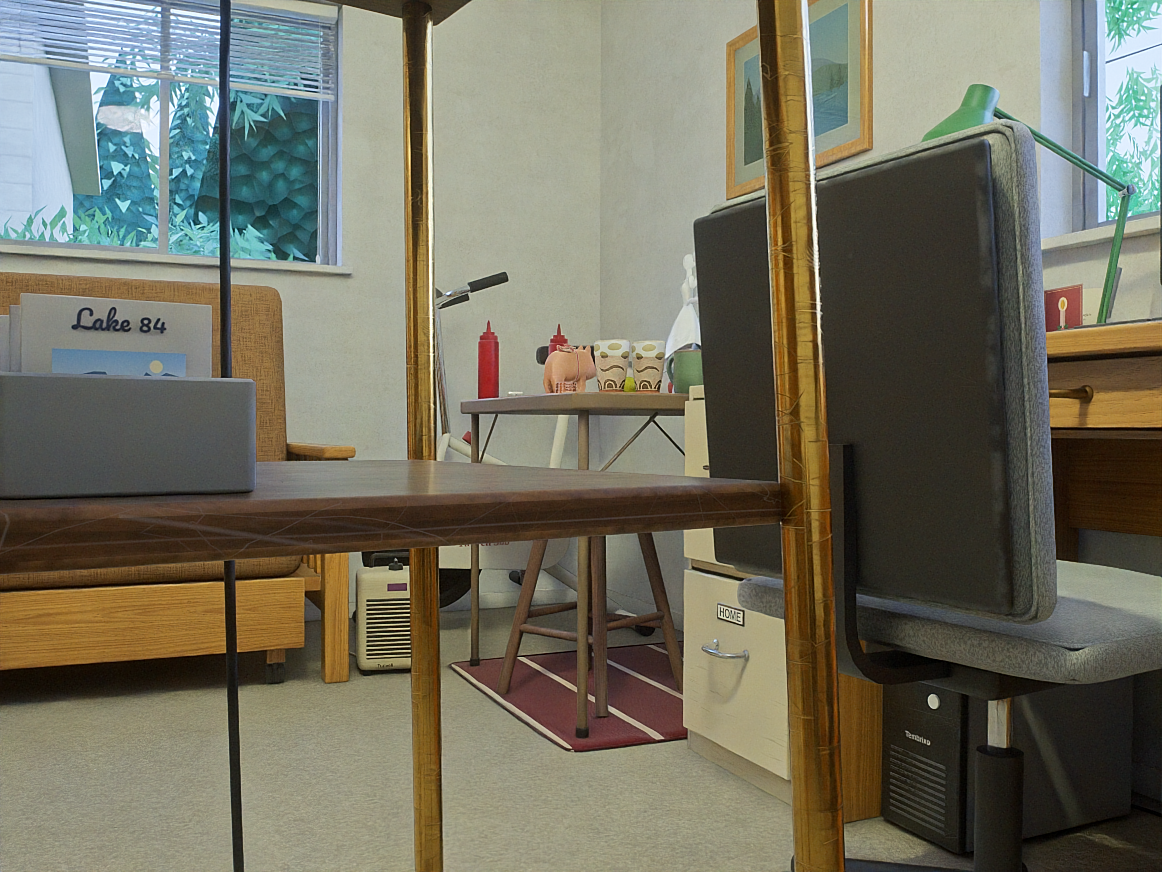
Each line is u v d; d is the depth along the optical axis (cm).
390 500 27.8
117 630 231.7
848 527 98.4
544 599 370.2
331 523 26.8
